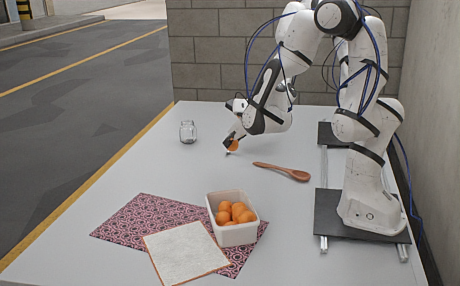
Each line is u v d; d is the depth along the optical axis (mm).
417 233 2131
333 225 1339
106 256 1270
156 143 2062
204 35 3085
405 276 1153
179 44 3152
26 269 1226
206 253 1258
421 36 2354
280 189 1612
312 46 1263
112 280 1172
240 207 1330
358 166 1287
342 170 1742
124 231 1380
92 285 1156
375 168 1284
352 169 1305
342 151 1914
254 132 1349
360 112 1158
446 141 1789
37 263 1249
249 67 3108
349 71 1230
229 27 3023
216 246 1282
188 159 1883
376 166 1283
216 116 2399
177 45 3159
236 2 2944
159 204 1529
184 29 3099
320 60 2978
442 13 1961
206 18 3032
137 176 1745
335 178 1680
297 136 2092
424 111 2191
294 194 1574
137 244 1313
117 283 1161
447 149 1769
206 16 3027
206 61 3160
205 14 3023
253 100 1332
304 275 1168
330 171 1737
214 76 3193
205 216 1447
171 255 1253
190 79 3244
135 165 1842
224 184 1661
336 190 1541
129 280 1170
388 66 2896
